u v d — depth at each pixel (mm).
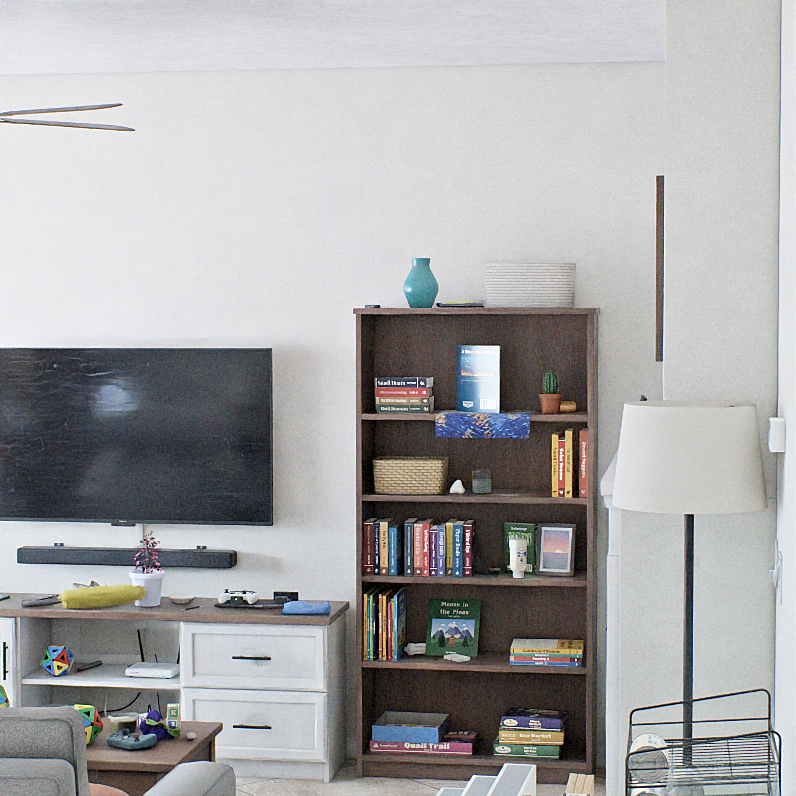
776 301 4832
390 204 7451
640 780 3727
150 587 7369
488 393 7198
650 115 7271
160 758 5710
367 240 7474
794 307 3983
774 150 4813
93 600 7321
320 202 7496
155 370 7542
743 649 4893
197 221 7580
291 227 7520
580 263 7344
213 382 7506
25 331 7721
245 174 7539
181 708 7273
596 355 7221
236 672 7218
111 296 7655
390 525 7301
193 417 7527
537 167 7351
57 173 7663
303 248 7517
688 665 4677
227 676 7223
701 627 4907
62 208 7668
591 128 7310
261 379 7474
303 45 6794
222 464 7518
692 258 4860
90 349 7580
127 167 7615
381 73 7429
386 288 7472
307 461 7561
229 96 7532
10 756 4348
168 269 7610
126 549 7624
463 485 7443
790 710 4028
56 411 7617
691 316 4869
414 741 7245
